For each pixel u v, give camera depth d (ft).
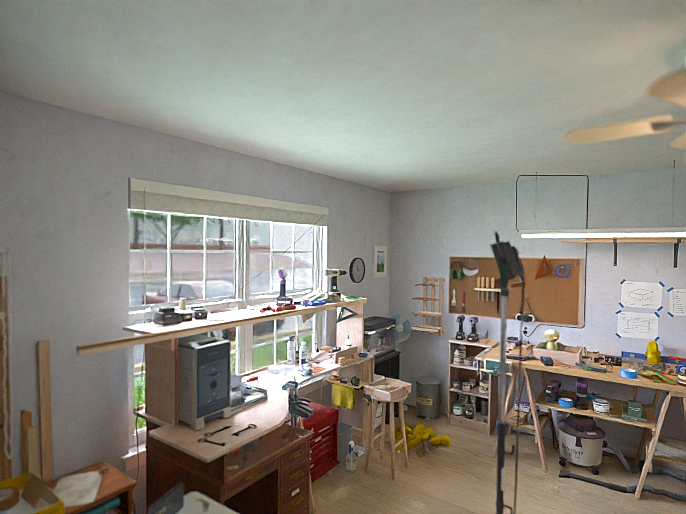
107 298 7.369
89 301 7.124
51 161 6.607
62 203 6.749
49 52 4.851
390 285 16.006
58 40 4.568
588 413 10.362
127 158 7.600
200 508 5.744
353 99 6.253
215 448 6.271
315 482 10.305
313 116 7.065
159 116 7.152
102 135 7.232
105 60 5.042
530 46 4.590
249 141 8.738
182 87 5.859
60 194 6.722
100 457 7.338
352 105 6.511
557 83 5.584
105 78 5.576
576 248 12.435
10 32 4.409
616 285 11.884
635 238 11.026
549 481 10.461
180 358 7.063
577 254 12.423
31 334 6.443
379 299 15.427
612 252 11.925
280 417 7.459
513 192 13.415
